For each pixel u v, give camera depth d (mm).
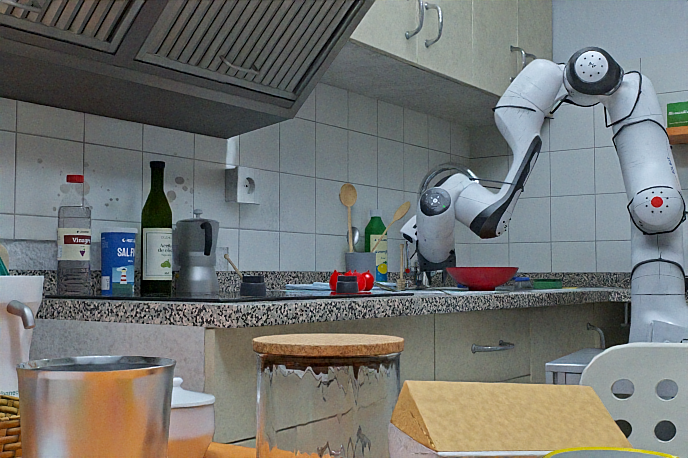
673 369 1074
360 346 711
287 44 1750
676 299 1846
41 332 1382
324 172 2340
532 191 2898
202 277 1812
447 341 1687
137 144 1810
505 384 728
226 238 2021
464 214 1948
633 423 1067
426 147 2793
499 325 1877
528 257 2897
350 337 787
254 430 1223
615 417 1070
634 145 1879
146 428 642
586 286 2765
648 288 1857
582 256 2789
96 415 620
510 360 1917
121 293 1602
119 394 626
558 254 2836
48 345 1370
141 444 639
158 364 720
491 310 1848
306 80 1861
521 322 1971
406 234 2046
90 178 1709
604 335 2422
